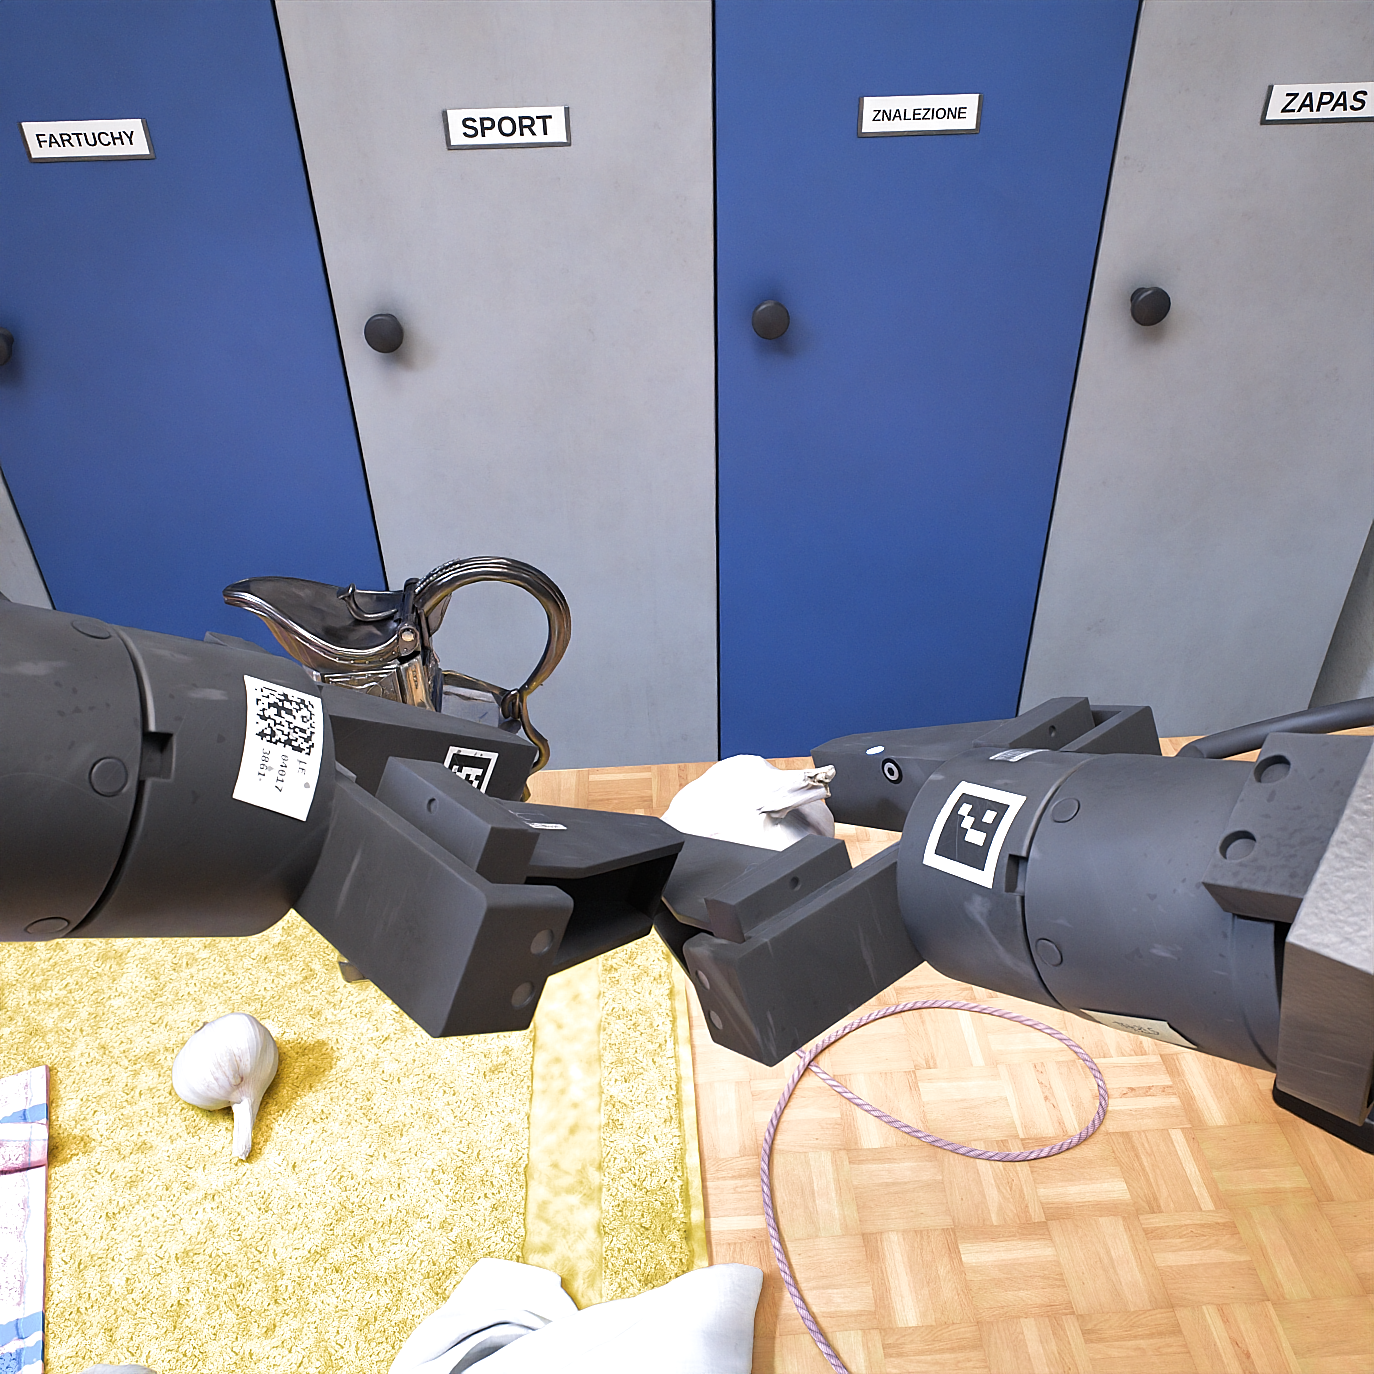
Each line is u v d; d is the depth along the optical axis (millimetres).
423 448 1003
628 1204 617
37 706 187
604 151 875
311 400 974
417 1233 607
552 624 646
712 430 1006
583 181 887
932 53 848
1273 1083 673
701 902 290
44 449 988
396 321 917
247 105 846
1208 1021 216
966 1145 646
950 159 890
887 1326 569
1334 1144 642
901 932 277
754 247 920
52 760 187
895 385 991
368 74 839
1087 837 236
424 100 850
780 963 258
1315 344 987
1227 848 205
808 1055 683
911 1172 634
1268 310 969
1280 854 195
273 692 225
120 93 838
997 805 259
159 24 815
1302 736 207
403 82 843
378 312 935
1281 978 203
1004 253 932
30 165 862
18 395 960
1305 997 183
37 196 875
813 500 1049
